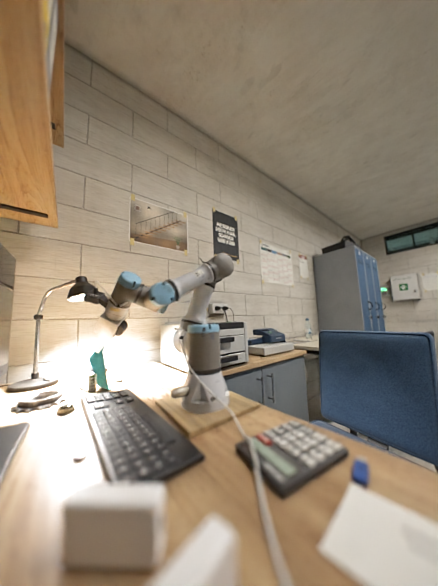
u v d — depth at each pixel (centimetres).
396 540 18.4
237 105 146.6
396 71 127.0
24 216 78.5
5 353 50.3
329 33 108.9
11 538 19.9
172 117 149.0
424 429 63.5
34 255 91.0
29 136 45.4
